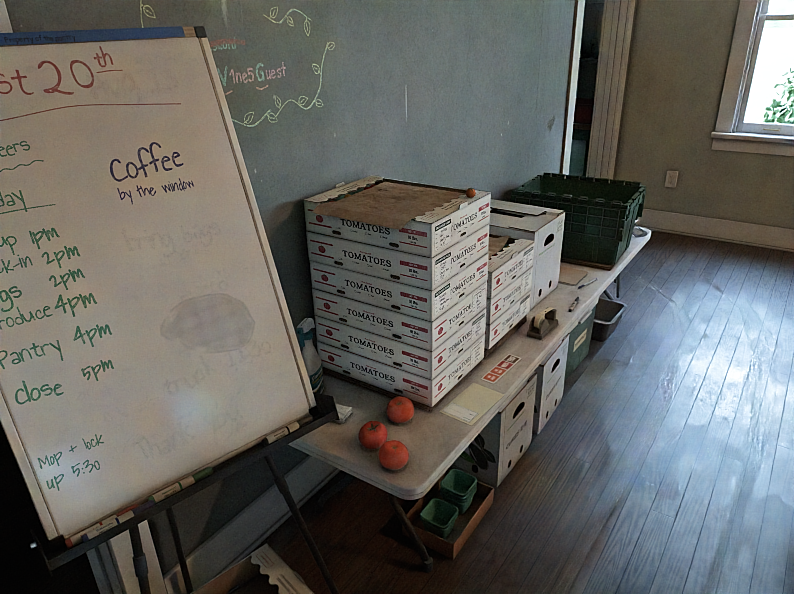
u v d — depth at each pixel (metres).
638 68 4.421
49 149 1.114
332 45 1.833
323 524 2.108
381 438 1.691
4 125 1.071
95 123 1.164
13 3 1.116
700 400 2.705
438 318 1.748
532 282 2.422
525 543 2.008
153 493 1.217
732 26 4.008
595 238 2.770
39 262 1.101
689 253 4.304
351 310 1.892
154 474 1.222
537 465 2.350
